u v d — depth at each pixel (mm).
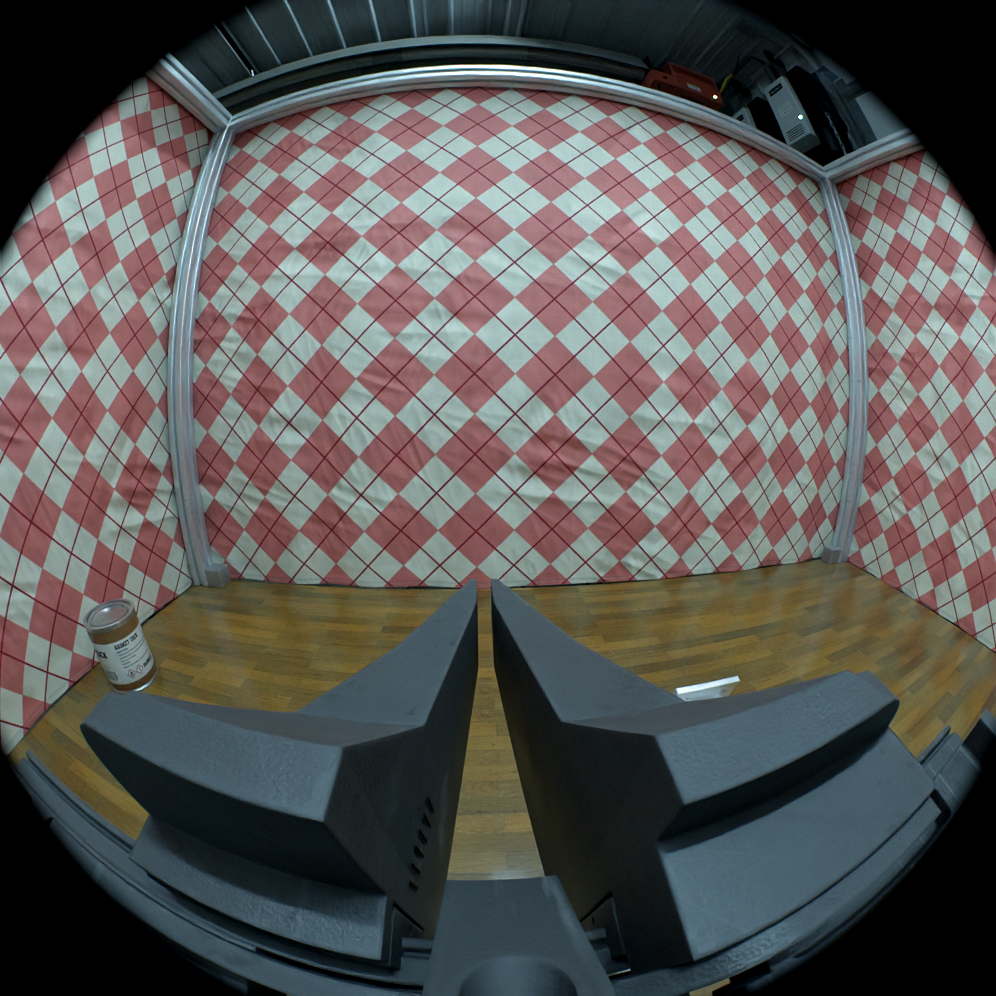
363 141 462
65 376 260
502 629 72
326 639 494
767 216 519
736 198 508
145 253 359
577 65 1148
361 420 596
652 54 1049
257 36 581
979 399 252
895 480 520
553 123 472
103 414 360
